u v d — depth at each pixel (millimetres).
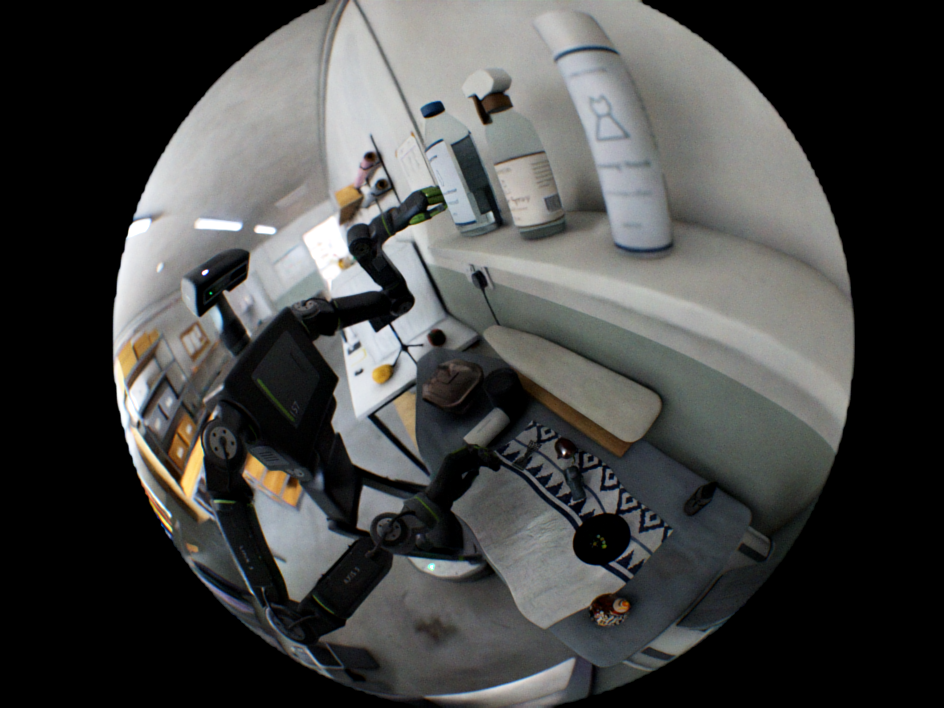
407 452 1187
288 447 368
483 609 745
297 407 434
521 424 584
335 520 644
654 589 191
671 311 137
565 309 537
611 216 183
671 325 319
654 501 327
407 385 1044
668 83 106
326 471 541
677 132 149
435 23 198
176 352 1510
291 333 483
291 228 4894
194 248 1453
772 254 113
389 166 866
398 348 1276
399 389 1031
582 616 206
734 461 268
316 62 532
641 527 300
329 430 576
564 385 490
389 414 2128
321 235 9510
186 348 1782
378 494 1493
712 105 84
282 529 1298
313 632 99
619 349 454
